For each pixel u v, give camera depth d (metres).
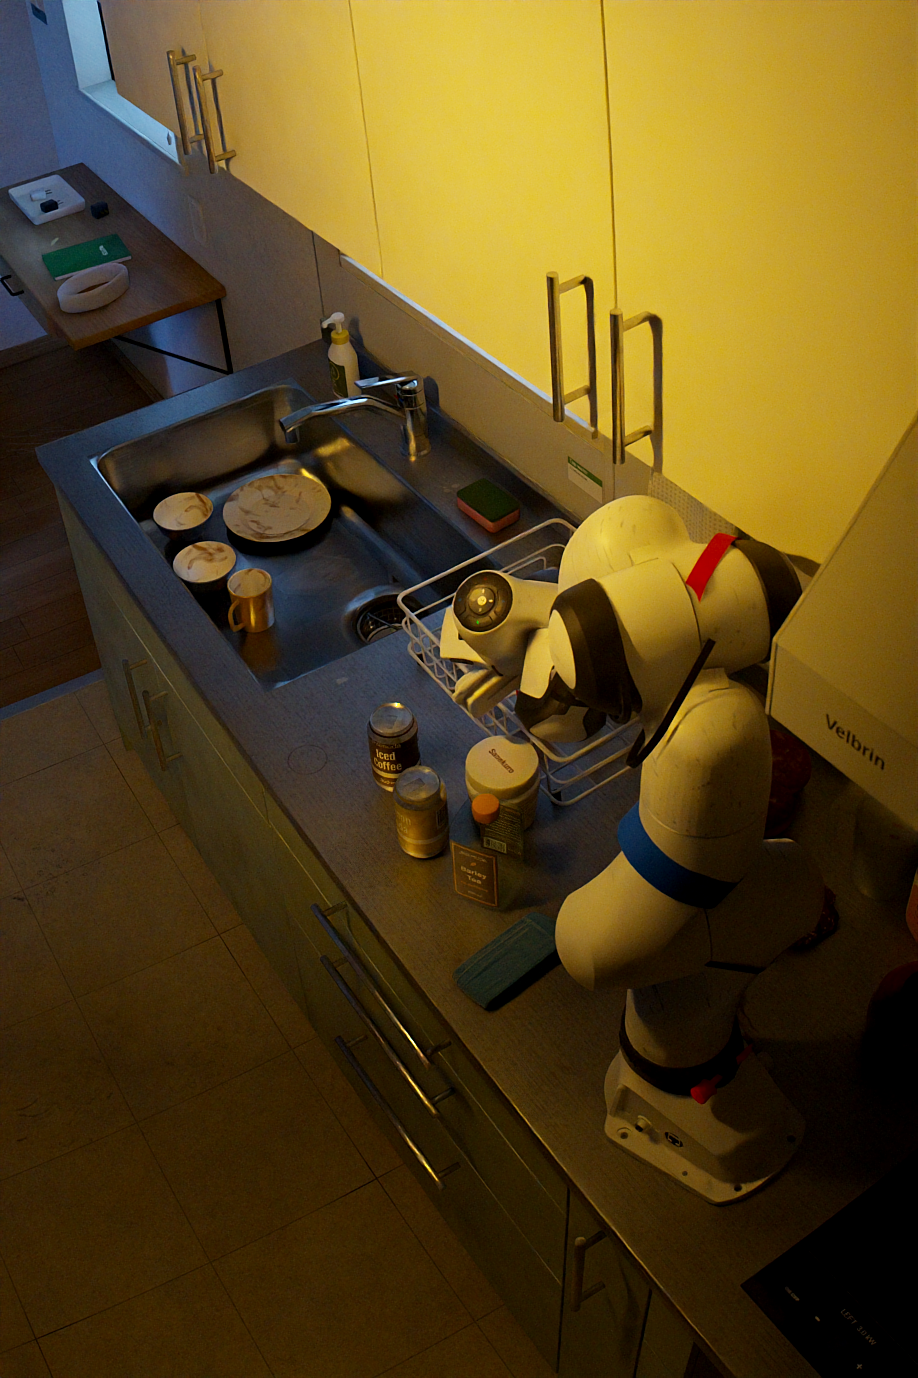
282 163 1.905
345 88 1.664
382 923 1.513
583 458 2.044
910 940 1.314
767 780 0.996
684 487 1.233
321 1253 1.756
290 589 2.404
